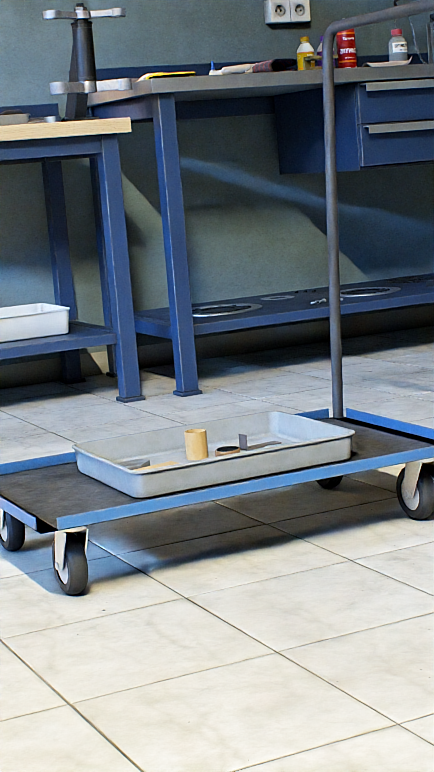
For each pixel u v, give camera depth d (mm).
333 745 1582
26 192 4409
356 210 4939
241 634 1976
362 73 4125
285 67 4264
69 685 1834
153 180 4592
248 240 4767
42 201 4435
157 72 4518
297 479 2289
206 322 4063
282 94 4575
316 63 4766
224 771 1538
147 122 4476
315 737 1608
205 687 1788
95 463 2411
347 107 4225
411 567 2224
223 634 1982
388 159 4232
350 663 1831
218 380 4261
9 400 4204
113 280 3949
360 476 2868
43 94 4398
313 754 1563
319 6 4787
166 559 2381
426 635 1911
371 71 4137
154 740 1636
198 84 3901
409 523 2483
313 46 4794
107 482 2376
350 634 1940
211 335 4746
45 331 4020
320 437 2533
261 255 4795
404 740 1580
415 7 2429
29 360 4474
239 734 1634
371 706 1685
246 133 4720
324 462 2406
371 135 4197
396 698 1702
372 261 4991
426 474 2466
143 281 4616
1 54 4326
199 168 4659
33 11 4355
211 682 1804
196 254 4688
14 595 2247
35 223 4433
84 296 4532
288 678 1796
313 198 4859
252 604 2105
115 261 3937
